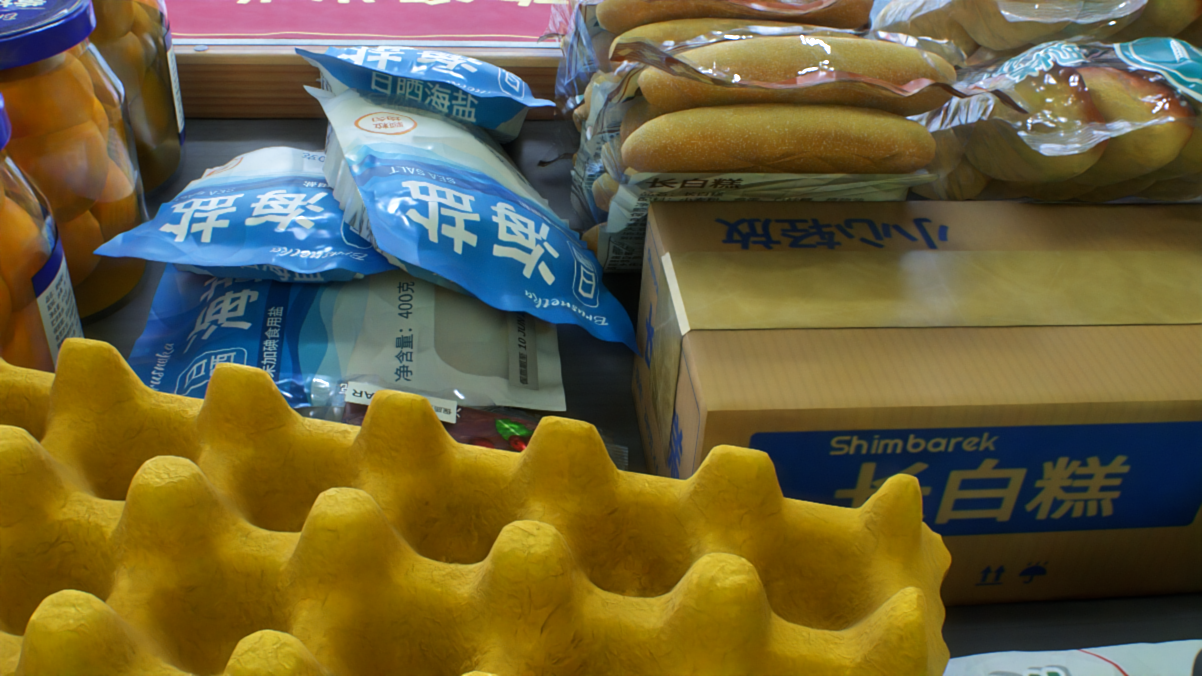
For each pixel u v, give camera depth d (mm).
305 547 280
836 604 309
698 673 268
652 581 315
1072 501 397
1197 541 416
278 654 243
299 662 244
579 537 308
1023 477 388
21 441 292
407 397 314
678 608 272
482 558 320
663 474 434
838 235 446
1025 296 418
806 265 426
